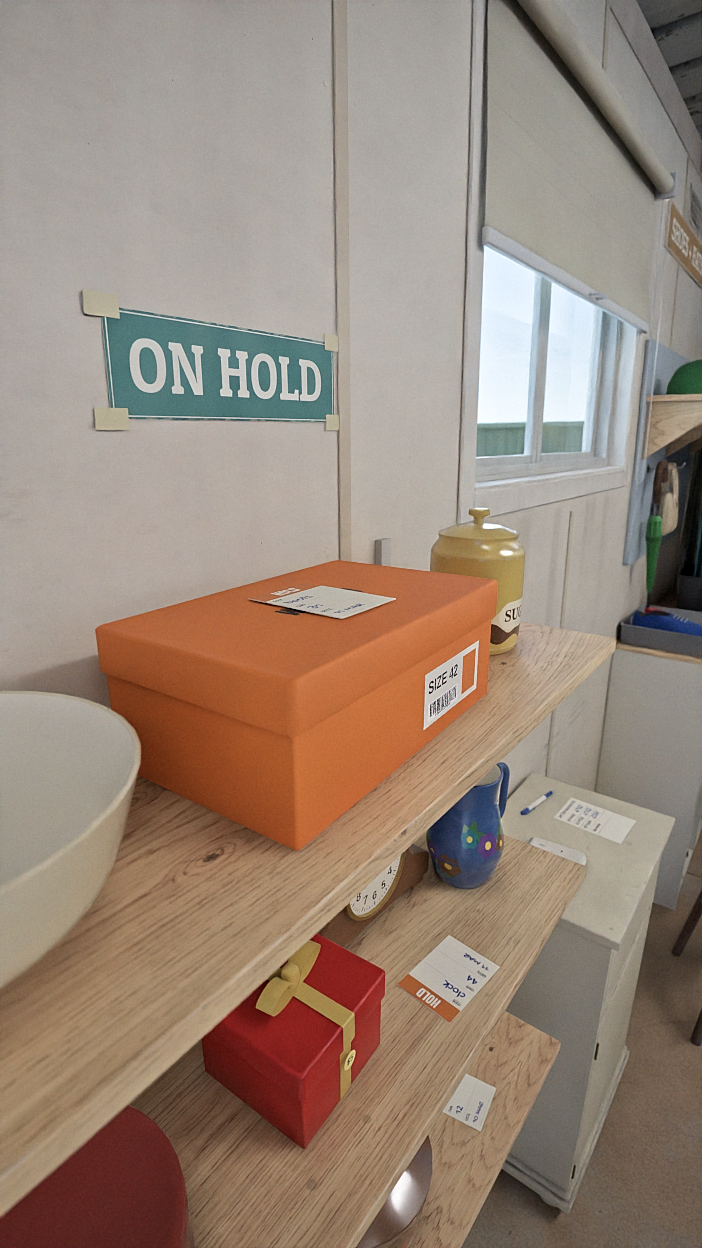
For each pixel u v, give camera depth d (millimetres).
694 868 2305
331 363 716
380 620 472
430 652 495
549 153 1048
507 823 1335
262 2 555
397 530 889
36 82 420
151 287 521
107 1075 248
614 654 2036
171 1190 432
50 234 448
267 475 668
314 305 680
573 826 1319
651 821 1329
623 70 1311
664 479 1961
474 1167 820
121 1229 408
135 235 501
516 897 842
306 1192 501
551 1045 996
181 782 449
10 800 393
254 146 579
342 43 639
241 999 303
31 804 390
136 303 513
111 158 473
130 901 348
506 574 711
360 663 409
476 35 828
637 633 1990
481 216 917
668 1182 1294
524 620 1351
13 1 398
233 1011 564
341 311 712
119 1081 248
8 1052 257
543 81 995
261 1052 526
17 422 455
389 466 846
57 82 431
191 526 599
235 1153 531
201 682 400
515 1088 928
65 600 509
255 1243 465
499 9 854
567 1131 1180
